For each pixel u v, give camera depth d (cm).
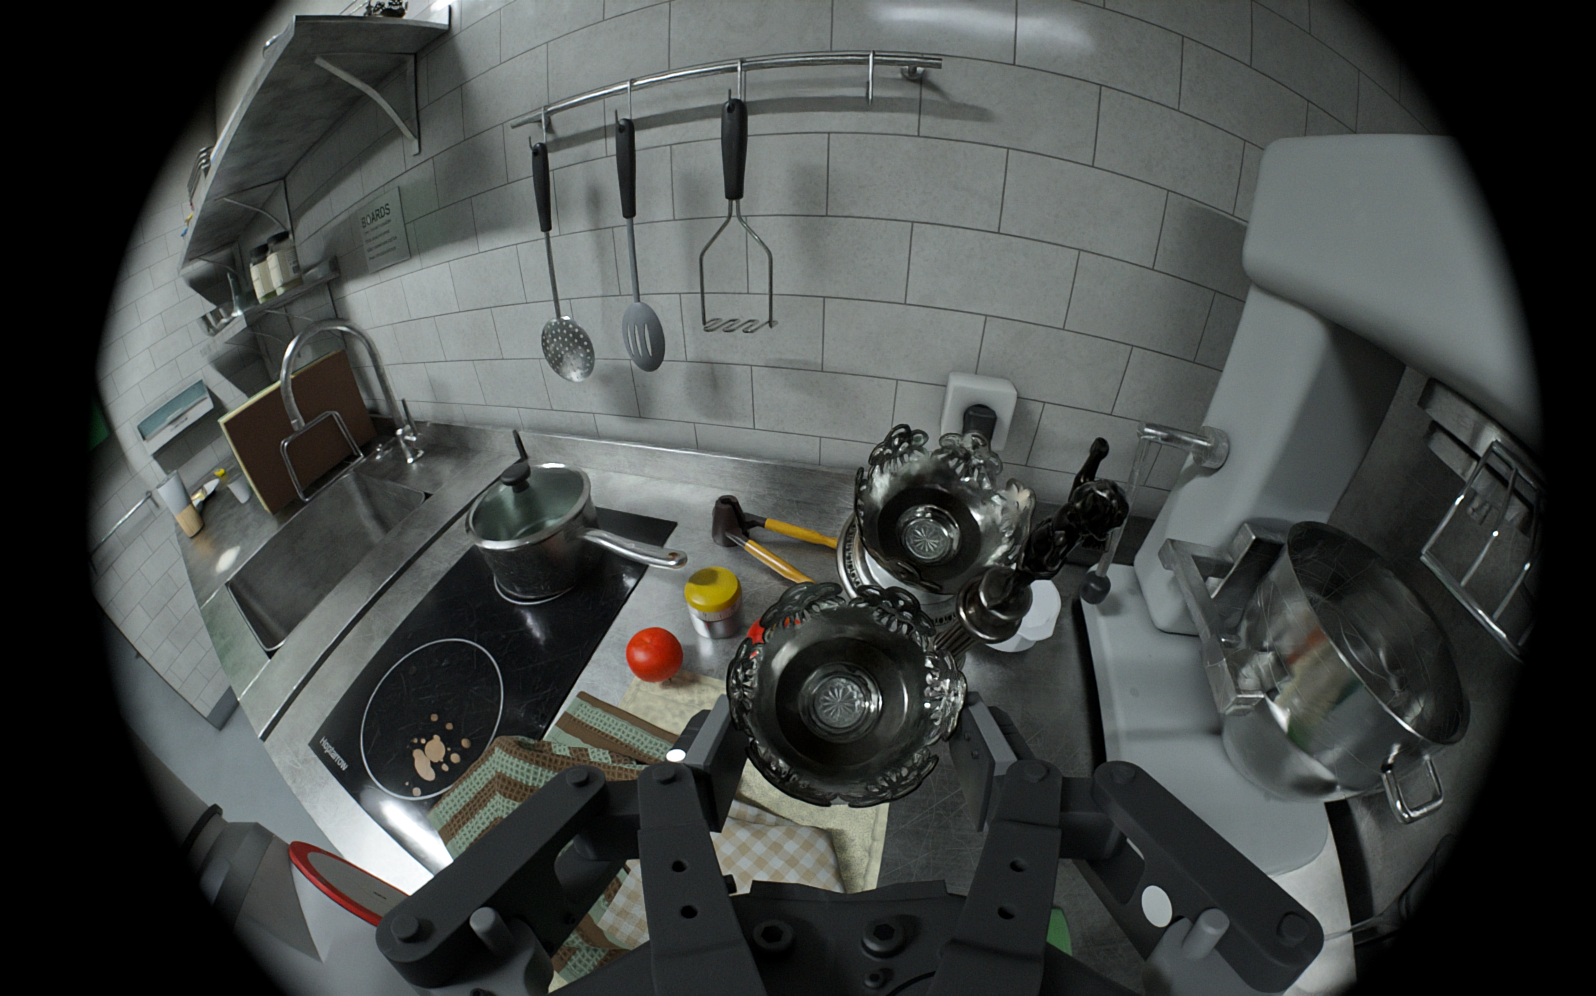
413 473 71.5
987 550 15.7
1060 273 43.0
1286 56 16.5
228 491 62.3
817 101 37.5
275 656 32.0
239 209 40.6
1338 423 21.1
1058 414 53.0
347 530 72.0
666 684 41.1
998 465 15.8
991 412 49.4
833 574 55.2
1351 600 21.4
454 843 23.1
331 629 38.7
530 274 56.0
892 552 16.0
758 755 10.7
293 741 24.5
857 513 14.1
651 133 41.9
